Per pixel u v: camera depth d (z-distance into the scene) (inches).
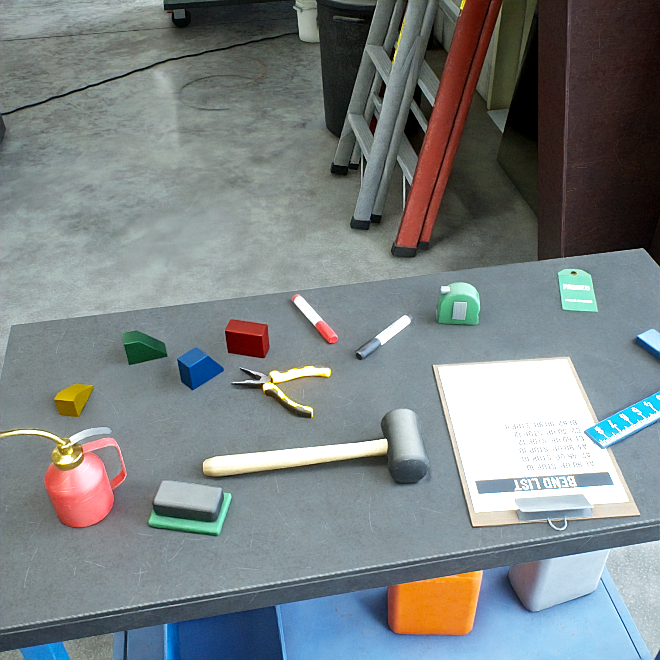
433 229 127.53
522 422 46.76
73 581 39.39
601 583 67.21
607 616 64.89
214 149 150.20
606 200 100.43
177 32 198.83
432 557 40.09
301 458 43.76
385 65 119.12
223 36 196.05
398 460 42.39
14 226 130.69
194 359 48.86
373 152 119.93
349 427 46.96
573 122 92.32
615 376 49.85
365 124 130.66
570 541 41.37
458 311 53.12
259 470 43.98
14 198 137.65
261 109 163.35
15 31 201.59
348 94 144.48
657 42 87.68
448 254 122.06
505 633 63.93
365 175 122.02
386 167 122.10
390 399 48.68
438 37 190.04
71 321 55.14
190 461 45.19
